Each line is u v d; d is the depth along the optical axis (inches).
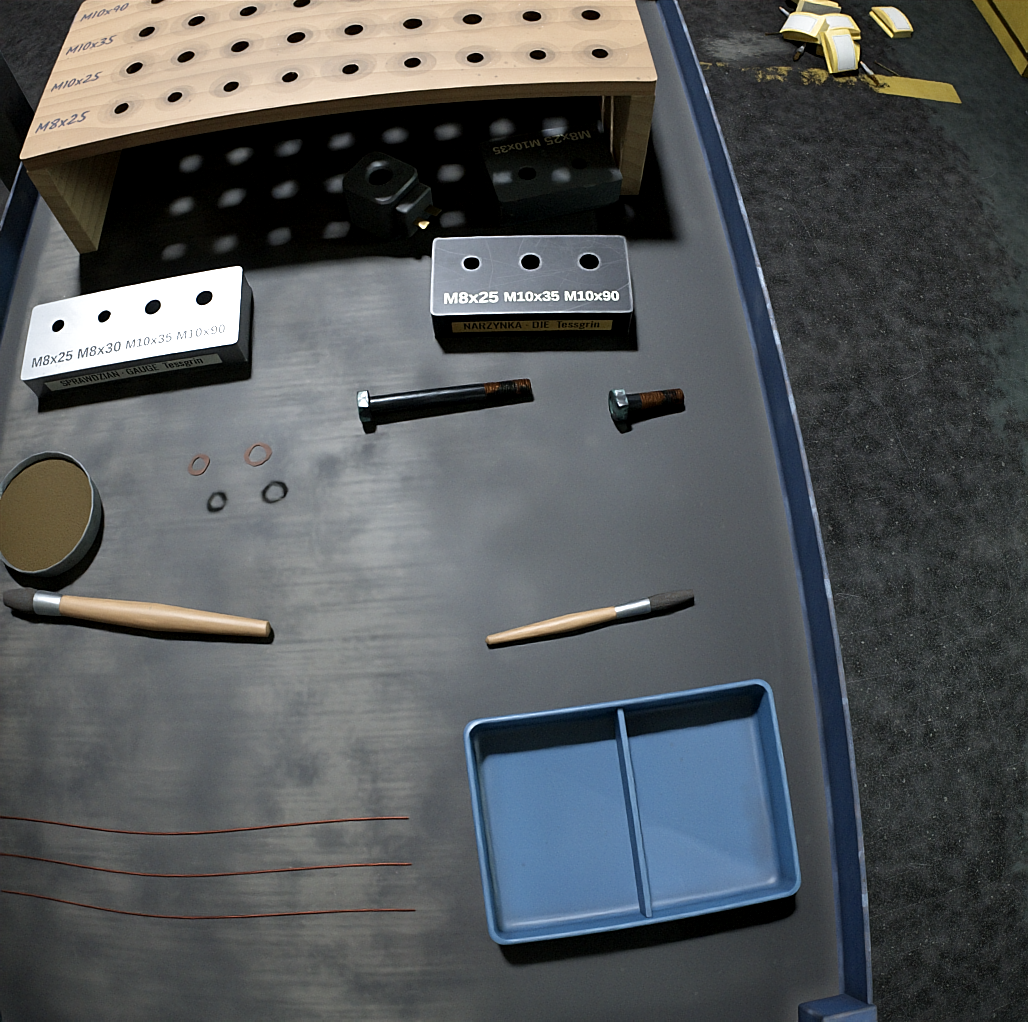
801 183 61.22
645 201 21.41
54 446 19.19
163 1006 14.97
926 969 42.62
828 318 57.02
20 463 18.36
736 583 18.04
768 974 15.29
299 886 15.97
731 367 19.75
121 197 21.79
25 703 17.10
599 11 18.43
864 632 49.71
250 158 22.09
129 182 21.97
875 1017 13.54
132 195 21.79
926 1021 41.45
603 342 19.96
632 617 17.82
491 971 15.43
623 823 16.31
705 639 17.65
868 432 54.11
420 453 19.04
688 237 21.02
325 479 18.85
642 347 19.92
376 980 15.34
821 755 16.85
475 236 21.00
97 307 19.31
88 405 19.54
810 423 54.30
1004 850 44.86
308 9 18.61
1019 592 50.39
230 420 19.35
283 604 17.92
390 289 20.48
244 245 21.03
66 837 16.13
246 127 22.54
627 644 17.63
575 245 19.68
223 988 15.18
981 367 55.94
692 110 22.63
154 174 22.03
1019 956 42.42
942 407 54.80
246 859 16.13
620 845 16.16
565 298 19.15
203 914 15.71
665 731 16.91
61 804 16.38
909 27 67.65
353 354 19.88
